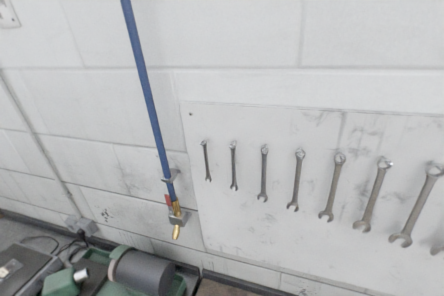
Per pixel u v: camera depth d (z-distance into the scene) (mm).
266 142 561
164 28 517
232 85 535
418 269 613
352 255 664
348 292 787
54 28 611
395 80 427
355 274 701
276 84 502
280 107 507
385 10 381
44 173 1036
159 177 788
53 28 612
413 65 407
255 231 744
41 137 895
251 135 564
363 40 411
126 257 869
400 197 523
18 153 1024
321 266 731
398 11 376
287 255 756
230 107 544
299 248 720
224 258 923
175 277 985
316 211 622
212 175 675
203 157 651
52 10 585
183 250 990
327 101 486
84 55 626
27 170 1074
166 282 843
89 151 841
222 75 531
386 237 593
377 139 473
